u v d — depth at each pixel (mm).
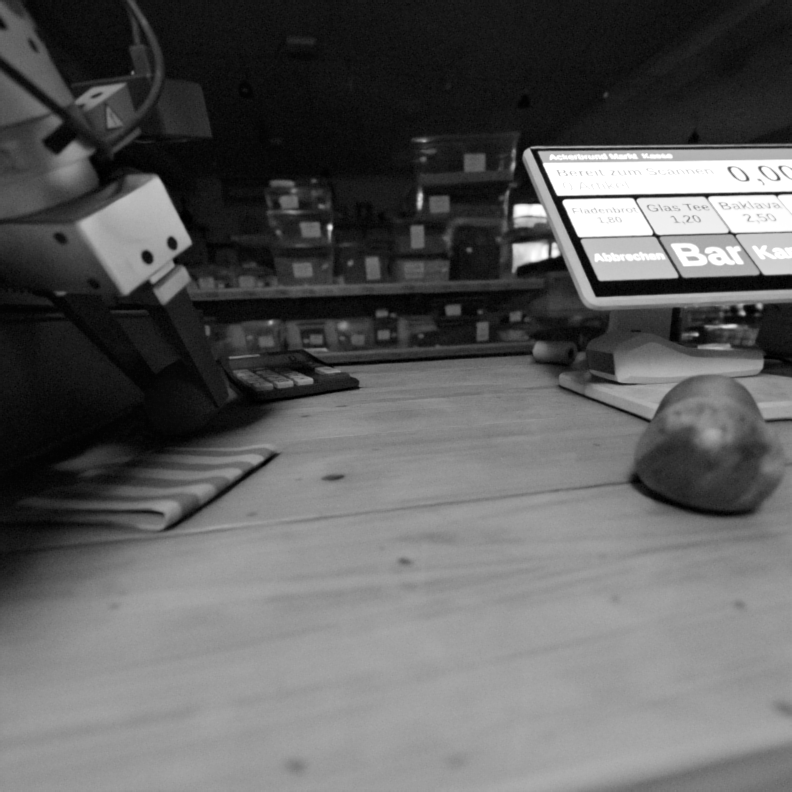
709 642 121
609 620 131
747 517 187
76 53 3112
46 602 150
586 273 324
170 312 256
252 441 327
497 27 3049
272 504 219
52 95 192
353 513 207
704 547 166
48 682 116
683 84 3980
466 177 2023
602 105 4194
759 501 177
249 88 3060
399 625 132
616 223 354
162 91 240
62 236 200
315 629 132
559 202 368
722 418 177
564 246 343
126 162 5399
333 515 206
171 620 138
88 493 229
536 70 3637
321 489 235
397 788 87
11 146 184
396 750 95
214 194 6058
